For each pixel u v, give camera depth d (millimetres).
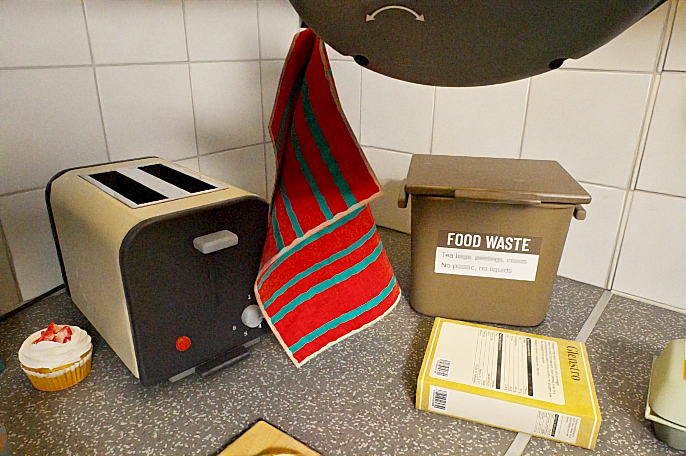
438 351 503
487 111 742
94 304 538
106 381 507
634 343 579
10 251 627
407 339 583
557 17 120
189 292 474
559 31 124
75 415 461
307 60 417
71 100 642
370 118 881
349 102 901
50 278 674
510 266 576
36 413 463
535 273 574
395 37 134
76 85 643
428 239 584
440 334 532
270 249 416
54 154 641
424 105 806
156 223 431
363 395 490
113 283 459
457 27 127
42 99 615
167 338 471
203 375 496
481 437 439
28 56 592
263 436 418
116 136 701
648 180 631
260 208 506
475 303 606
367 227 476
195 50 768
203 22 768
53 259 671
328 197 394
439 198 553
